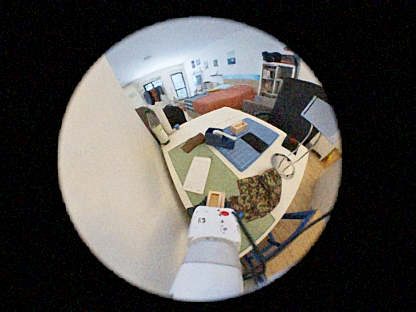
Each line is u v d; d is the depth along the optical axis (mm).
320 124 71
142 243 69
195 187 303
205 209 162
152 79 3112
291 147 285
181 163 401
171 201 275
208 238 82
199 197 284
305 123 312
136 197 128
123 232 57
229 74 1877
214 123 571
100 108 95
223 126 525
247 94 1557
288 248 82
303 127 336
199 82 3275
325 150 467
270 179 220
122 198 94
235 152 369
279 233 441
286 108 435
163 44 844
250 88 1573
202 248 59
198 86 3692
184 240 163
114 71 863
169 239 124
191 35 719
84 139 52
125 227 65
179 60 2457
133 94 3057
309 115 102
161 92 2884
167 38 648
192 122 652
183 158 419
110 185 82
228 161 352
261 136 396
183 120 925
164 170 426
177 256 97
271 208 185
